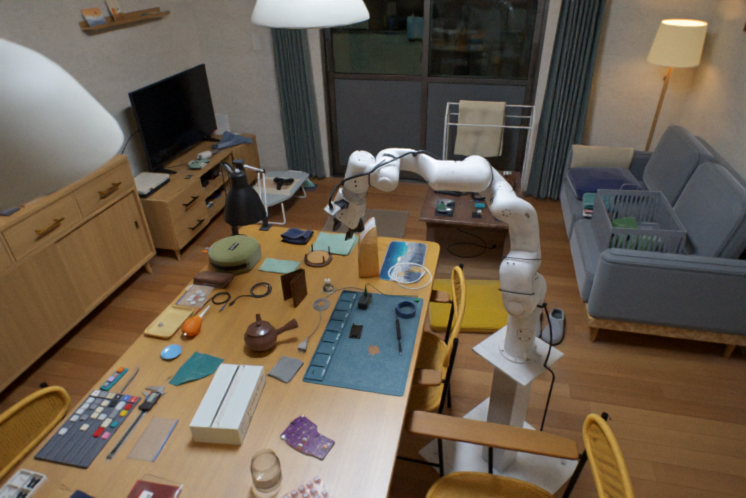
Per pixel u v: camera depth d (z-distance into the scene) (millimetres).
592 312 2403
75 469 1188
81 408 1341
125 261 2904
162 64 3638
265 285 1820
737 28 2863
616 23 3345
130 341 2631
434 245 2037
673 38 2984
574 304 2821
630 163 3275
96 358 2526
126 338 2652
